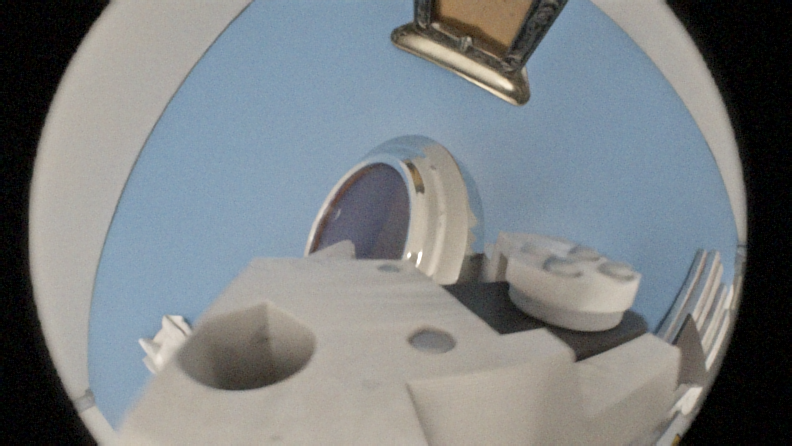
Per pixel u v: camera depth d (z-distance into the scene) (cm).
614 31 14.7
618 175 15.3
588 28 15.0
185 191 18.1
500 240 6.0
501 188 16.1
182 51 15.7
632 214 15.2
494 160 16.1
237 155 17.6
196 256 18.1
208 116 17.8
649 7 9.3
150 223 18.5
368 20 16.6
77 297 17.3
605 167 15.4
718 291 12.1
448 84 16.2
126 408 20.2
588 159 15.5
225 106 17.6
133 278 18.9
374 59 16.6
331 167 17.0
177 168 18.1
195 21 14.5
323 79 16.9
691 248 14.5
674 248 14.8
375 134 16.7
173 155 18.1
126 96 13.7
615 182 15.3
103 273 19.5
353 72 16.7
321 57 16.9
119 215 19.0
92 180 14.7
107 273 19.4
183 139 18.0
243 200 17.6
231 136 17.6
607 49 14.9
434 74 16.3
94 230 17.3
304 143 17.1
